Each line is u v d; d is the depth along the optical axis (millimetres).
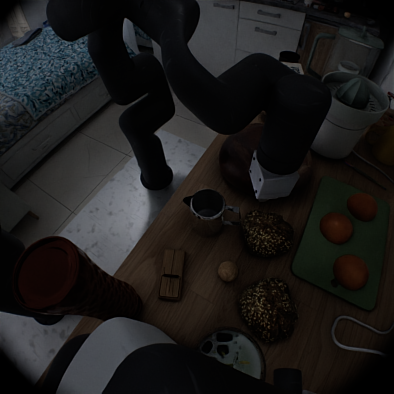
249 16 1582
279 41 1612
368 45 535
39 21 3212
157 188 813
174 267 469
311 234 495
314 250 475
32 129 1594
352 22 1238
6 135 1429
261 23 1578
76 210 1540
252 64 284
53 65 1697
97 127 2011
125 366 75
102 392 71
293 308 403
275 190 394
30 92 1482
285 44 1605
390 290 421
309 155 550
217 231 497
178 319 421
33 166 1725
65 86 1661
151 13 288
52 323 576
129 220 758
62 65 1689
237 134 585
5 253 402
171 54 272
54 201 1589
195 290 450
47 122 1682
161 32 294
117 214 773
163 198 801
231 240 505
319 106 246
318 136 583
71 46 1887
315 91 251
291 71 282
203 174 610
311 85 258
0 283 393
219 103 263
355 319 395
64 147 1892
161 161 741
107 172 1715
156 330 117
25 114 1491
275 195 409
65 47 1874
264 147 332
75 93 1786
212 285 454
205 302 437
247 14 1578
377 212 515
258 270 466
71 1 274
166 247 502
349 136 531
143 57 540
